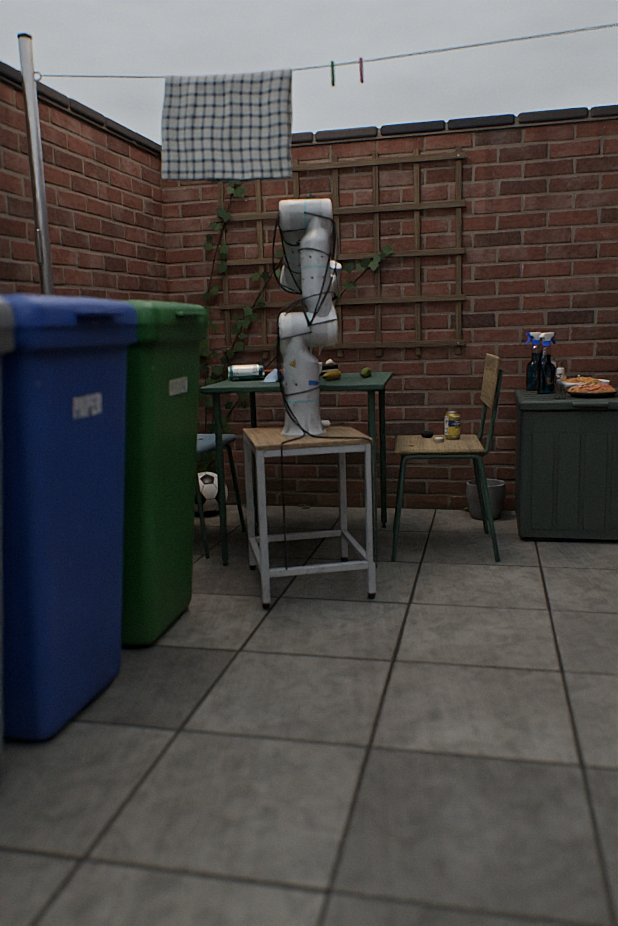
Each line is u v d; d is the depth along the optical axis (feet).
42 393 5.281
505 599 8.623
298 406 8.767
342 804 5.037
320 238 8.583
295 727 6.025
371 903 4.169
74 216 10.176
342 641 7.627
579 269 11.696
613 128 11.257
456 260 12.014
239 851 4.619
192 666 7.175
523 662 7.033
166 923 4.077
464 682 6.678
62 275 9.883
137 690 6.731
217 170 8.246
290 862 4.510
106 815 5.006
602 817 4.821
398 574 9.593
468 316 12.171
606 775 5.257
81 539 5.976
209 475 12.793
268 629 7.982
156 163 12.658
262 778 5.355
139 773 5.467
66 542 5.764
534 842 4.612
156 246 12.687
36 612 5.568
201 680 6.886
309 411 8.789
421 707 6.272
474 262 12.009
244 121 8.107
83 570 6.050
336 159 12.138
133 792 5.255
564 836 4.657
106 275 11.036
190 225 12.888
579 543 10.633
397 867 4.440
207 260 12.938
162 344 7.100
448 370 12.383
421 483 12.810
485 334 12.166
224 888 4.318
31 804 5.148
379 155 12.039
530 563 9.858
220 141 8.196
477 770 5.365
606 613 8.109
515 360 12.138
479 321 12.147
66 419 5.607
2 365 5.177
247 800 5.112
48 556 5.545
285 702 6.427
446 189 11.904
